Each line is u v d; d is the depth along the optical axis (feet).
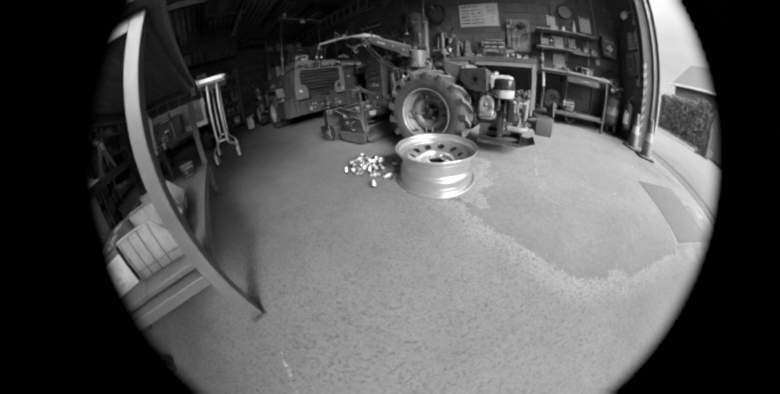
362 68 11.284
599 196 1.939
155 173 0.330
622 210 1.444
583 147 3.937
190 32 5.876
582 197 2.056
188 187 1.475
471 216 2.187
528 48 7.312
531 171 3.055
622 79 4.192
